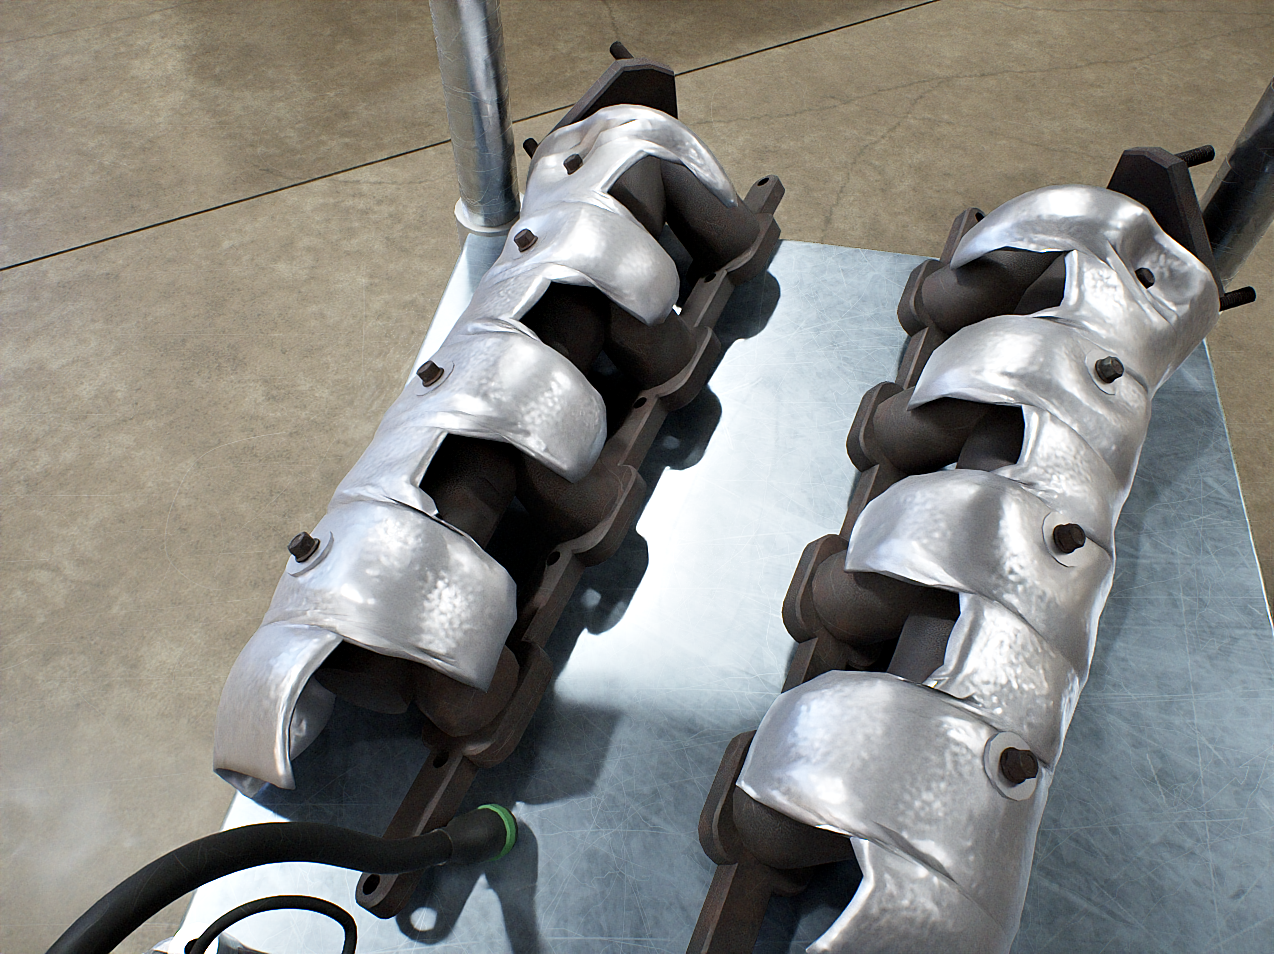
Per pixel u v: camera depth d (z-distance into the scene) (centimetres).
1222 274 60.0
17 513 89.4
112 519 89.0
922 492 42.9
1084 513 43.4
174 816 73.3
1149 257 52.8
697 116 126.6
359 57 134.2
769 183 66.0
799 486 55.0
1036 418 44.9
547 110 127.1
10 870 71.0
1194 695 47.7
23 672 80.1
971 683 37.3
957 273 57.5
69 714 78.0
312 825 31.4
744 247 60.9
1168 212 55.8
